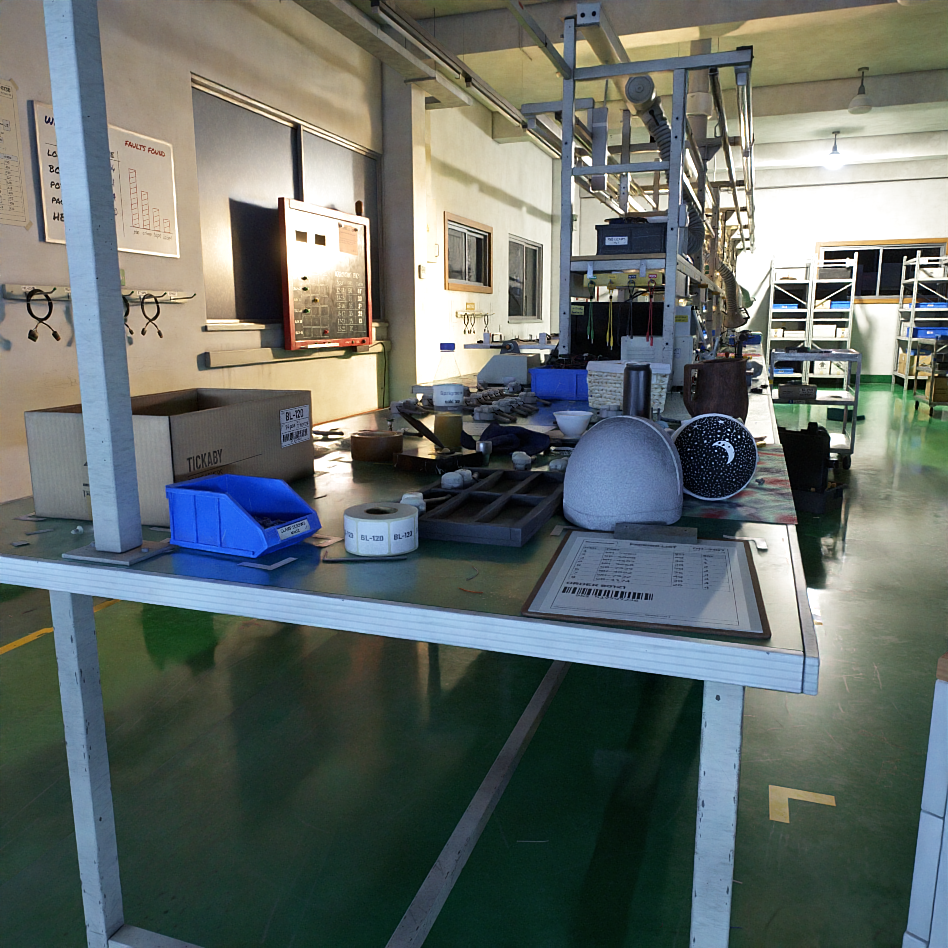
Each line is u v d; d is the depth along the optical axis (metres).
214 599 0.856
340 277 6.010
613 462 1.038
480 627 0.756
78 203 0.872
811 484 4.387
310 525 0.990
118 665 2.538
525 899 1.508
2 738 2.098
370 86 6.487
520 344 3.603
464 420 2.203
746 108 3.230
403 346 7.030
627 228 3.080
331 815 1.766
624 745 2.049
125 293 4.076
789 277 12.398
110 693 2.348
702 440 1.144
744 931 1.426
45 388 3.675
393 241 6.886
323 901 1.505
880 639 2.712
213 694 2.339
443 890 1.303
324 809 1.788
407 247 6.854
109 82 3.925
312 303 5.653
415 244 6.852
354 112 6.262
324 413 6.095
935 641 2.693
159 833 1.707
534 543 0.997
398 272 6.922
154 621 2.907
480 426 2.065
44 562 0.932
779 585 0.837
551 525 1.083
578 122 3.126
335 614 0.808
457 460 1.460
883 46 7.168
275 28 5.205
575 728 2.135
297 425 1.379
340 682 2.412
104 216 0.888
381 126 6.713
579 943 1.401
